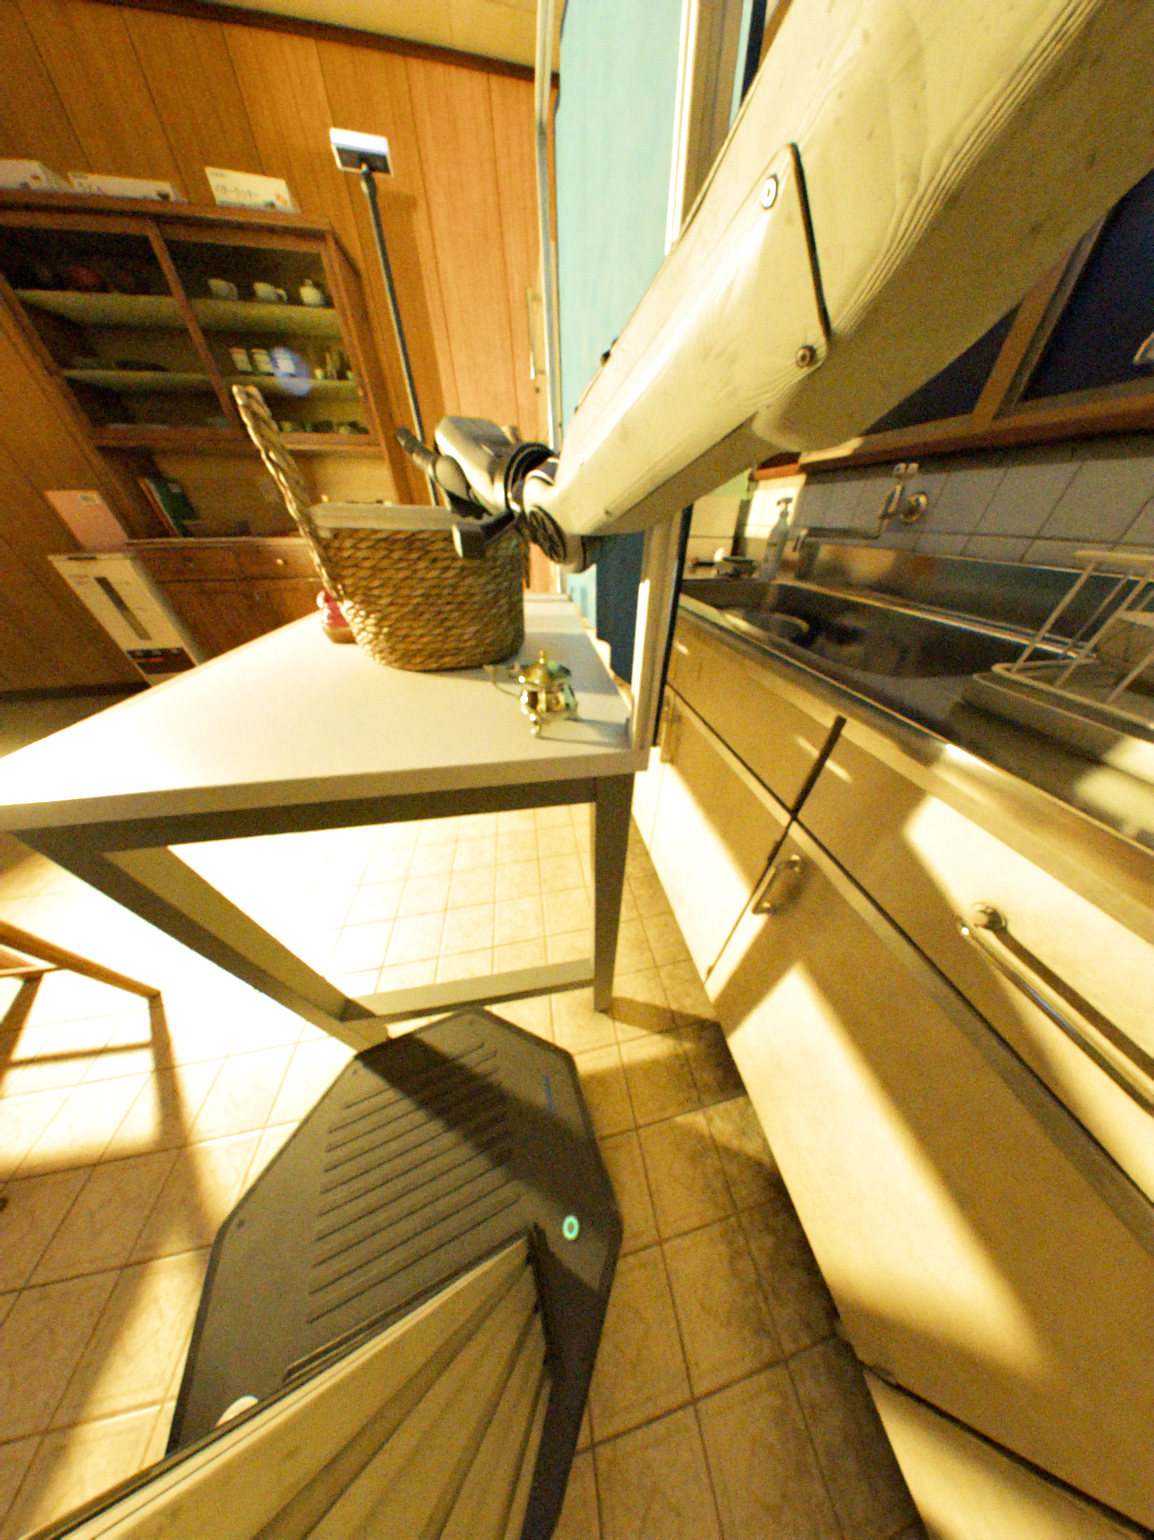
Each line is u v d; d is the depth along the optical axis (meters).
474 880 1.136
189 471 1.710
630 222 0.265
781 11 0.610
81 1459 0.390
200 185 1.251
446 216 1.422
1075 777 0.222
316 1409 0.089
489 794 0.347
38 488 1.629
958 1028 0.278
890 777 0.315
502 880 1.138
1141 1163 0.186
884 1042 0.349
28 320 1.183
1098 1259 0.204
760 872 0.533
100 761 0.302
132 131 1.151
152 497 1.623
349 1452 0.099
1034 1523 0.239
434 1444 0.131
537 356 1.574
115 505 1.729
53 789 0.269
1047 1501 0.231
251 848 1.219
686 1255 0.548
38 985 0.836
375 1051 0.565
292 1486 0.076
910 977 0.316
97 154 1.161
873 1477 0.400
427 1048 0.570
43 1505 0.364
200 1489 0.061
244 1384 0.328
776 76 0.065
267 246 1.219
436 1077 0.539
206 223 1.150
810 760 0.409
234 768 0.297
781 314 0.080
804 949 0.454
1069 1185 0.217
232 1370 0.334
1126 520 0.464
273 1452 0.075
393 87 1.214
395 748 0.328
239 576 1.699
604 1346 0.480
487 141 1.328
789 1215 0.583
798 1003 0.477
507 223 1.466
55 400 1.482
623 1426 0.430
